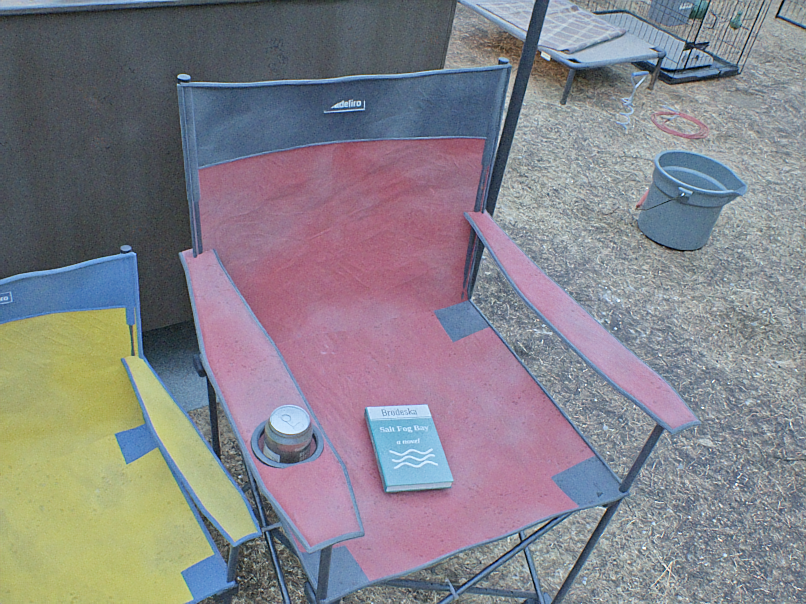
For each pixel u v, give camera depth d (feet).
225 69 5.188
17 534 4.587
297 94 4.706
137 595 4.419
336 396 5.266
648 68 14.201
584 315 5.005
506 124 6.313
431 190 5.505
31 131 4.751
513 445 5.122
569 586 5.347
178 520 4.706
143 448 5.056
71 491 4.845
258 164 4.822
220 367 4.197
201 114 4.387
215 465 4.439
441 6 5.811
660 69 14.298
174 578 4.461
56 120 4.792
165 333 7.233
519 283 5.176
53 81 4.648
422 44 5.922
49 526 4.684
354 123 5.043
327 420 5.108
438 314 5.859
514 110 6.224
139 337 4.831
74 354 4.797
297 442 3.690
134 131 5.103
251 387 4.101
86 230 5.337
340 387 5.316
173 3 4.713
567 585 5.341
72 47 4.592
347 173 5.238
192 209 4.585
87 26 4.568
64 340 4.737
